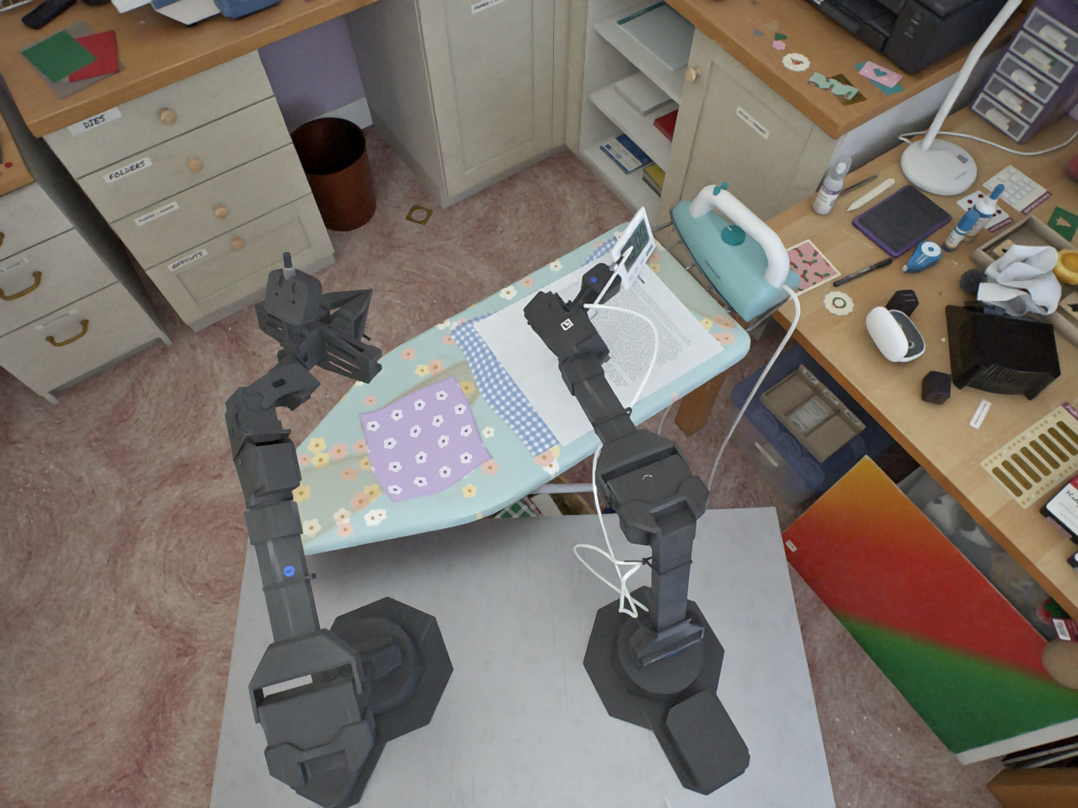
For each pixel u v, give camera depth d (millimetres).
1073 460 1232
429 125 2166
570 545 1184
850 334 1354
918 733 1720
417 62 1984
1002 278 1334
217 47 1550
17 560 1927
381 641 979
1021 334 1257
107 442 2089
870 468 1588
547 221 2467
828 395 1833
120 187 1694
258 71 1675
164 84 1543
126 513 1988
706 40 1667
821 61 1518
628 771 1030
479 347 1191
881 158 1565
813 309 1381
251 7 1583
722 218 1240
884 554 1644
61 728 1734
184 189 1796
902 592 1642
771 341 2238
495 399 1145
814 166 1586
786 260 1140
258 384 714
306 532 1046
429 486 1078
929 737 1716
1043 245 1445
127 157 1655
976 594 1486
